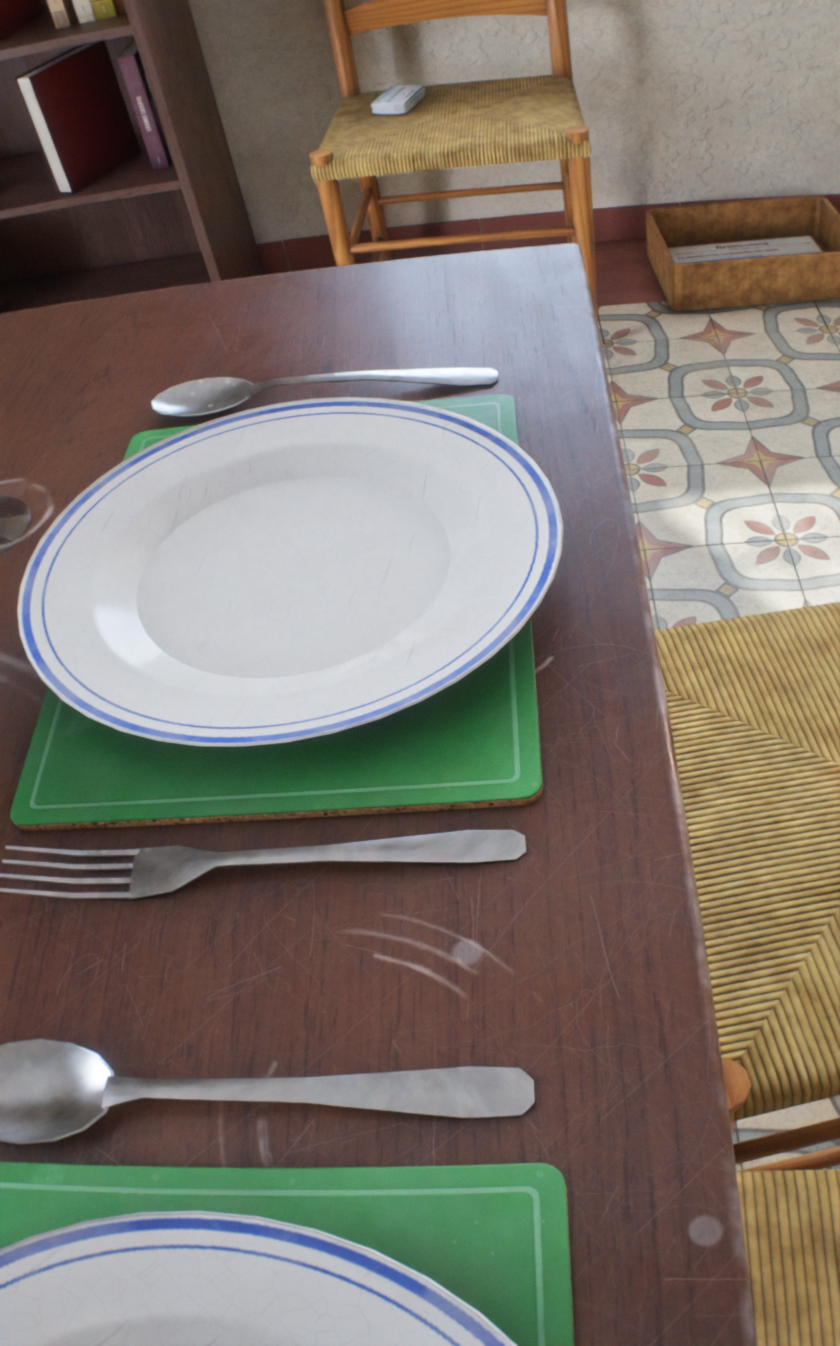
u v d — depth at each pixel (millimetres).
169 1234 311
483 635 464
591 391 618
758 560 1565
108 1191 341
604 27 1894
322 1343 290
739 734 835
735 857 763
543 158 1660
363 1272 299
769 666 875
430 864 422
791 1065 657
